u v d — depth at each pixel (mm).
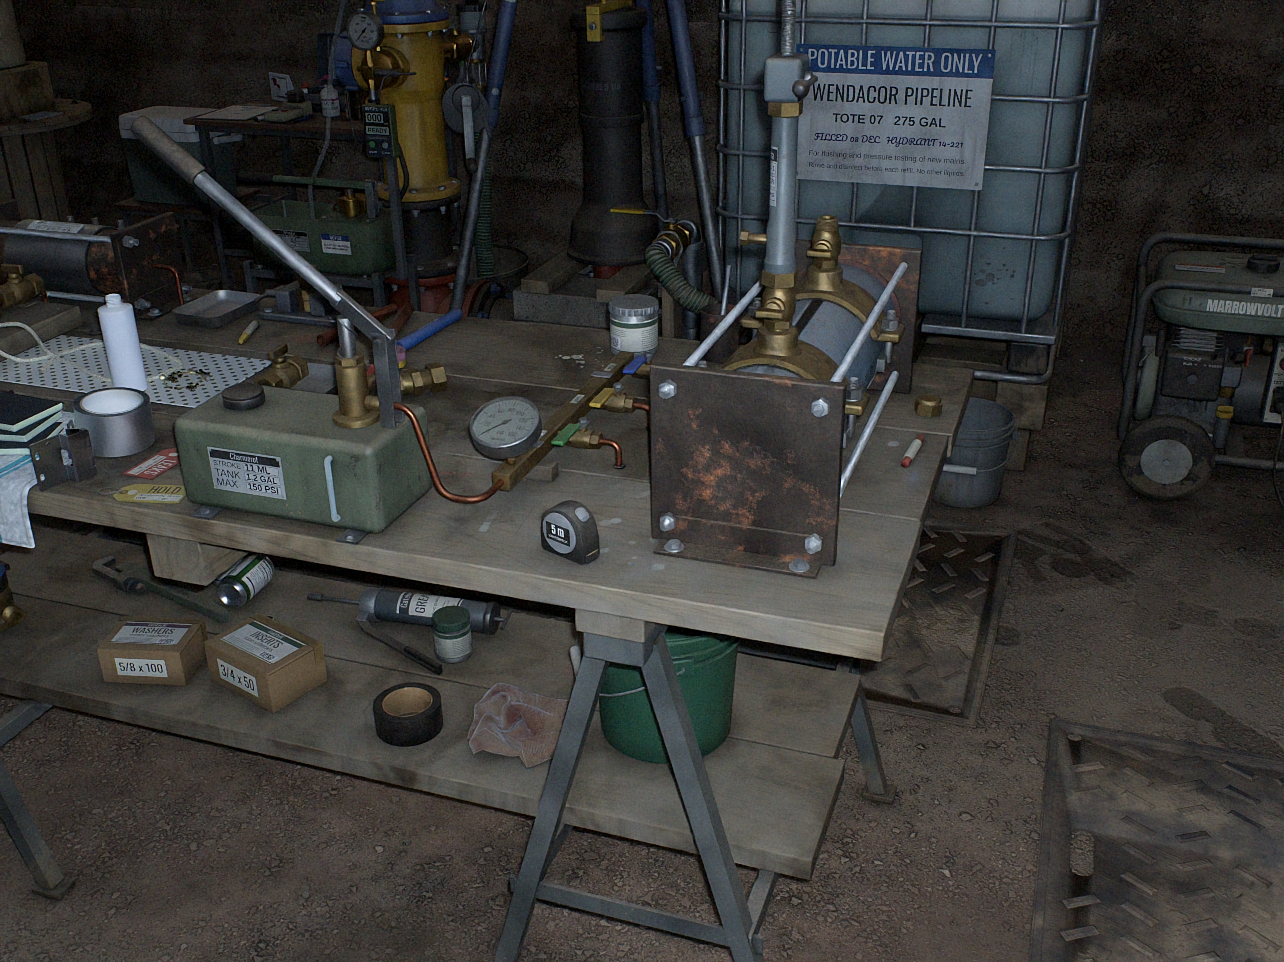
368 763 2066
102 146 6346
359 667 2301
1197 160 4769
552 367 2190
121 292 2423
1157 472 3560
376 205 3883
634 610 1528
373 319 1595
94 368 2207
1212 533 3430
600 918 2218
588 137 3854
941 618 3061
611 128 3807
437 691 2145
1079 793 2483
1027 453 3825
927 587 3191
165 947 2173
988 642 2961
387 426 1640
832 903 2242
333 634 2400
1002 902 2237
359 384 1631
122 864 2354
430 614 2381
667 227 3747
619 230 3898
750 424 1520
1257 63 4677
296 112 4869
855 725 2432
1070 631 3011
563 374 2160
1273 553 3329
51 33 6378
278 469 1647
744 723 2137
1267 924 2178
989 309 3618
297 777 2570
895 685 2818
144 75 6235
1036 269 3527
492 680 2259
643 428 1951
